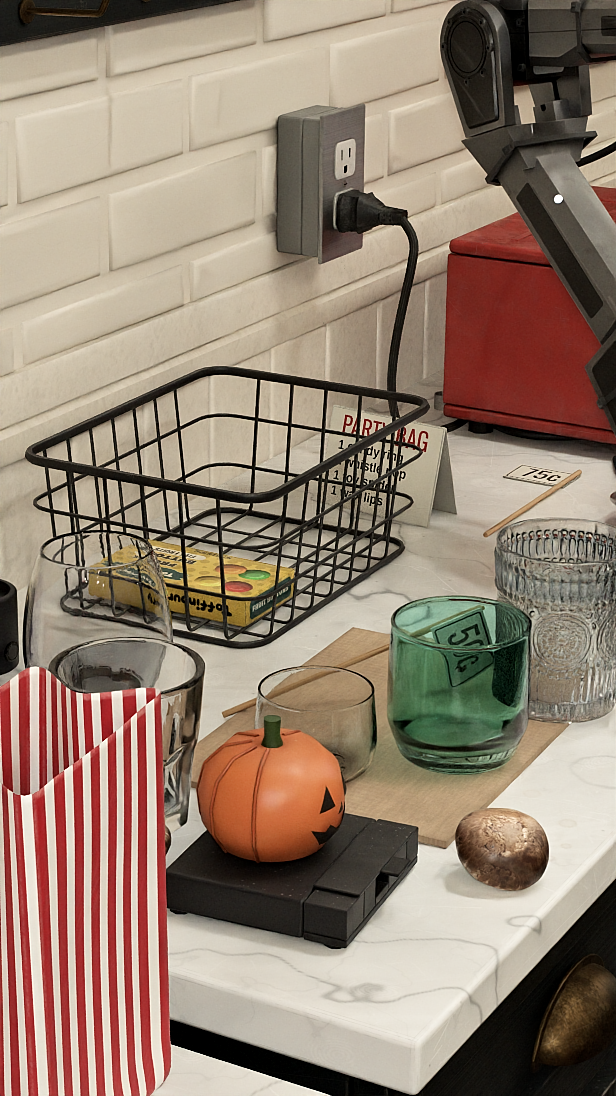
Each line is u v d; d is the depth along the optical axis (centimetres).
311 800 115.3
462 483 182.7
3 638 144.8
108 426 166.9
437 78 204.5
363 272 197.2
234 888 114.9
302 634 152.6
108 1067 97.4
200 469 173.3
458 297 190.7
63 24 150.0
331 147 179.7
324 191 179.9
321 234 180.9
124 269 166.1
